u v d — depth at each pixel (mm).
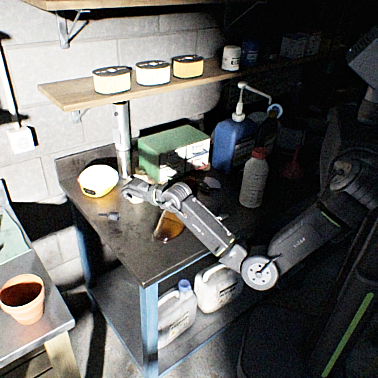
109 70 1132
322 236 775
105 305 1669
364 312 1088
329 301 1298
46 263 1583
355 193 722
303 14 1875
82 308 1901
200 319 1625
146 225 1182
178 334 1533
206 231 869
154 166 1322
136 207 1265
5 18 1027
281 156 1648
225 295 1638
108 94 1107
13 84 1133
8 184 1284
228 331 1819
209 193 1361
